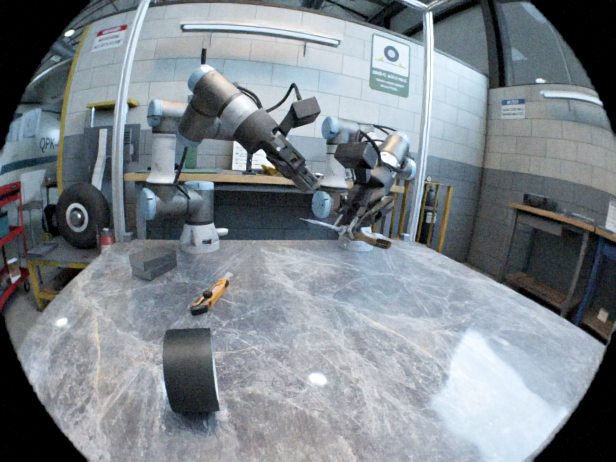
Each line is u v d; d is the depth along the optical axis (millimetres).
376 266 774
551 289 1758
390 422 259
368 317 497
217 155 2038
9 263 1052
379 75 2200
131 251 699
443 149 2588
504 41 2177
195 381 217
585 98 1092
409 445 223
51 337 276
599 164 1280
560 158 1769
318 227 2437
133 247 732
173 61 1722
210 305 474
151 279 544
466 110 2548
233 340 394
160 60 1686
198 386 217
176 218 2075
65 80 1804
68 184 1703
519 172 2302
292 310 503
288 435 238
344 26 1991
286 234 2373
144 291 496
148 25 1543
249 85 1951
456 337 430
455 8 2776
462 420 247
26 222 2926
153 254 572
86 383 230
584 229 1242
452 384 315
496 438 203
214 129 490
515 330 438
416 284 662
